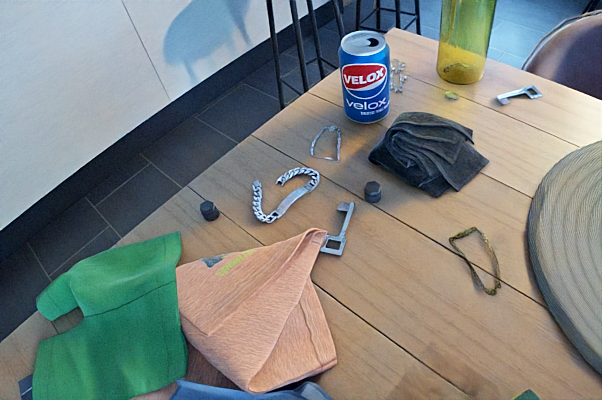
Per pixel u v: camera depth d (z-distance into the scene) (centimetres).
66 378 38.4
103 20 131.1
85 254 145.1
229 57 181.7
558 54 64.2
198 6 156.0
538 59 64.8
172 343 37.3
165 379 35.3
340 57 48.8
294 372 34.7
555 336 34.9
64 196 157.2
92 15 127.3
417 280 40.9
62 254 146.7
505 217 43.8
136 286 41.7
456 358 35.4
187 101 180.8
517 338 35.5
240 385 32.3
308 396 34.1
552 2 210.6
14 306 134.8
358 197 48.6
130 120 160.5
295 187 50.9
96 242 147.9
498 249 41.5
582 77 67.2
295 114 59.6
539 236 41.2
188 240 48.2
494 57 183.4
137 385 35.3
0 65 113.4
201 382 35.5
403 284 40.8
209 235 48.2
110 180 168.1
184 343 37.1
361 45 47.7
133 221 151.7
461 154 48.0
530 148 49.4
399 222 45.5
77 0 121.0
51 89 129.8
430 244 43.2
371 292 40.8
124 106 155.1
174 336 37.4
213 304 38.7
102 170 165.3
